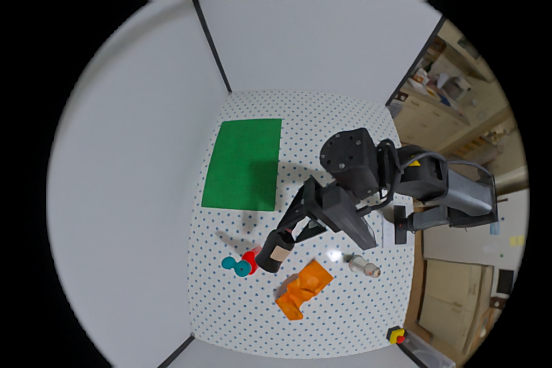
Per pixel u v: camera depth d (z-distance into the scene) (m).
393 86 0.545
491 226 0.427
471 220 0.137
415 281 1.210
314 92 0.714
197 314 0.450
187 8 0.160
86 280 0.091
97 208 0.150
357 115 0.671
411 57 0.333
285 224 0.262
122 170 0.217
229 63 0.525
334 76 0.593
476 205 0.107
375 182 0.147
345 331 0.430
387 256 0.503
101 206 0.161
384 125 0.659
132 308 0.193
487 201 0.097
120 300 0.165
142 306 0.231
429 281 1.057
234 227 0.543
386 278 0.480
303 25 0.334
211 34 0.340
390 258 0.500
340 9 0.235
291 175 0.589
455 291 0.665
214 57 0.460
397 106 0.925
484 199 0.100
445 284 0.819
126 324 0.151
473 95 0.550
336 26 0.316
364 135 0.131
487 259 0.412
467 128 0.803
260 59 0.520
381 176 0.157
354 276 0.491
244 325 0.446
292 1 0.227
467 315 0.418
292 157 0.608
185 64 0.319
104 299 0.120
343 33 0.342
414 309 1.112
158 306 0.295
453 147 1.104
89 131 0.103
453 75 0.626
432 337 0.891
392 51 0.350
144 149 0.280
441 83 0.770
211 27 0.304
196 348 0.352
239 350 0.410
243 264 0.316
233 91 0.729
